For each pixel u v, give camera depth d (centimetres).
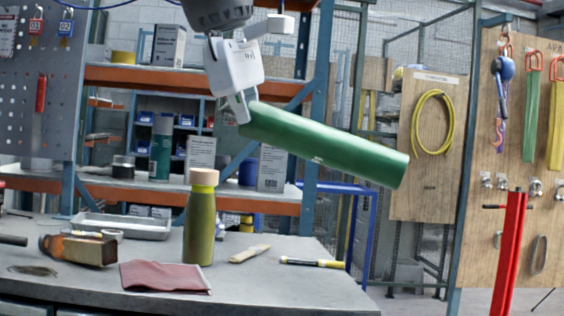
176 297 96.4
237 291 104.5
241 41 89.0
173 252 130.2
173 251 131.2
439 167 416.6
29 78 149.7
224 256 132.0
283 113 86.4
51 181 162.3
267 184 180.3
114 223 152.7
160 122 174.2
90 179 166.9
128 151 595.7
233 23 83.2
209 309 96.6
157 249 131.2
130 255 122.2
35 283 92.5
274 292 106.4
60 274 99.8
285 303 100.0
